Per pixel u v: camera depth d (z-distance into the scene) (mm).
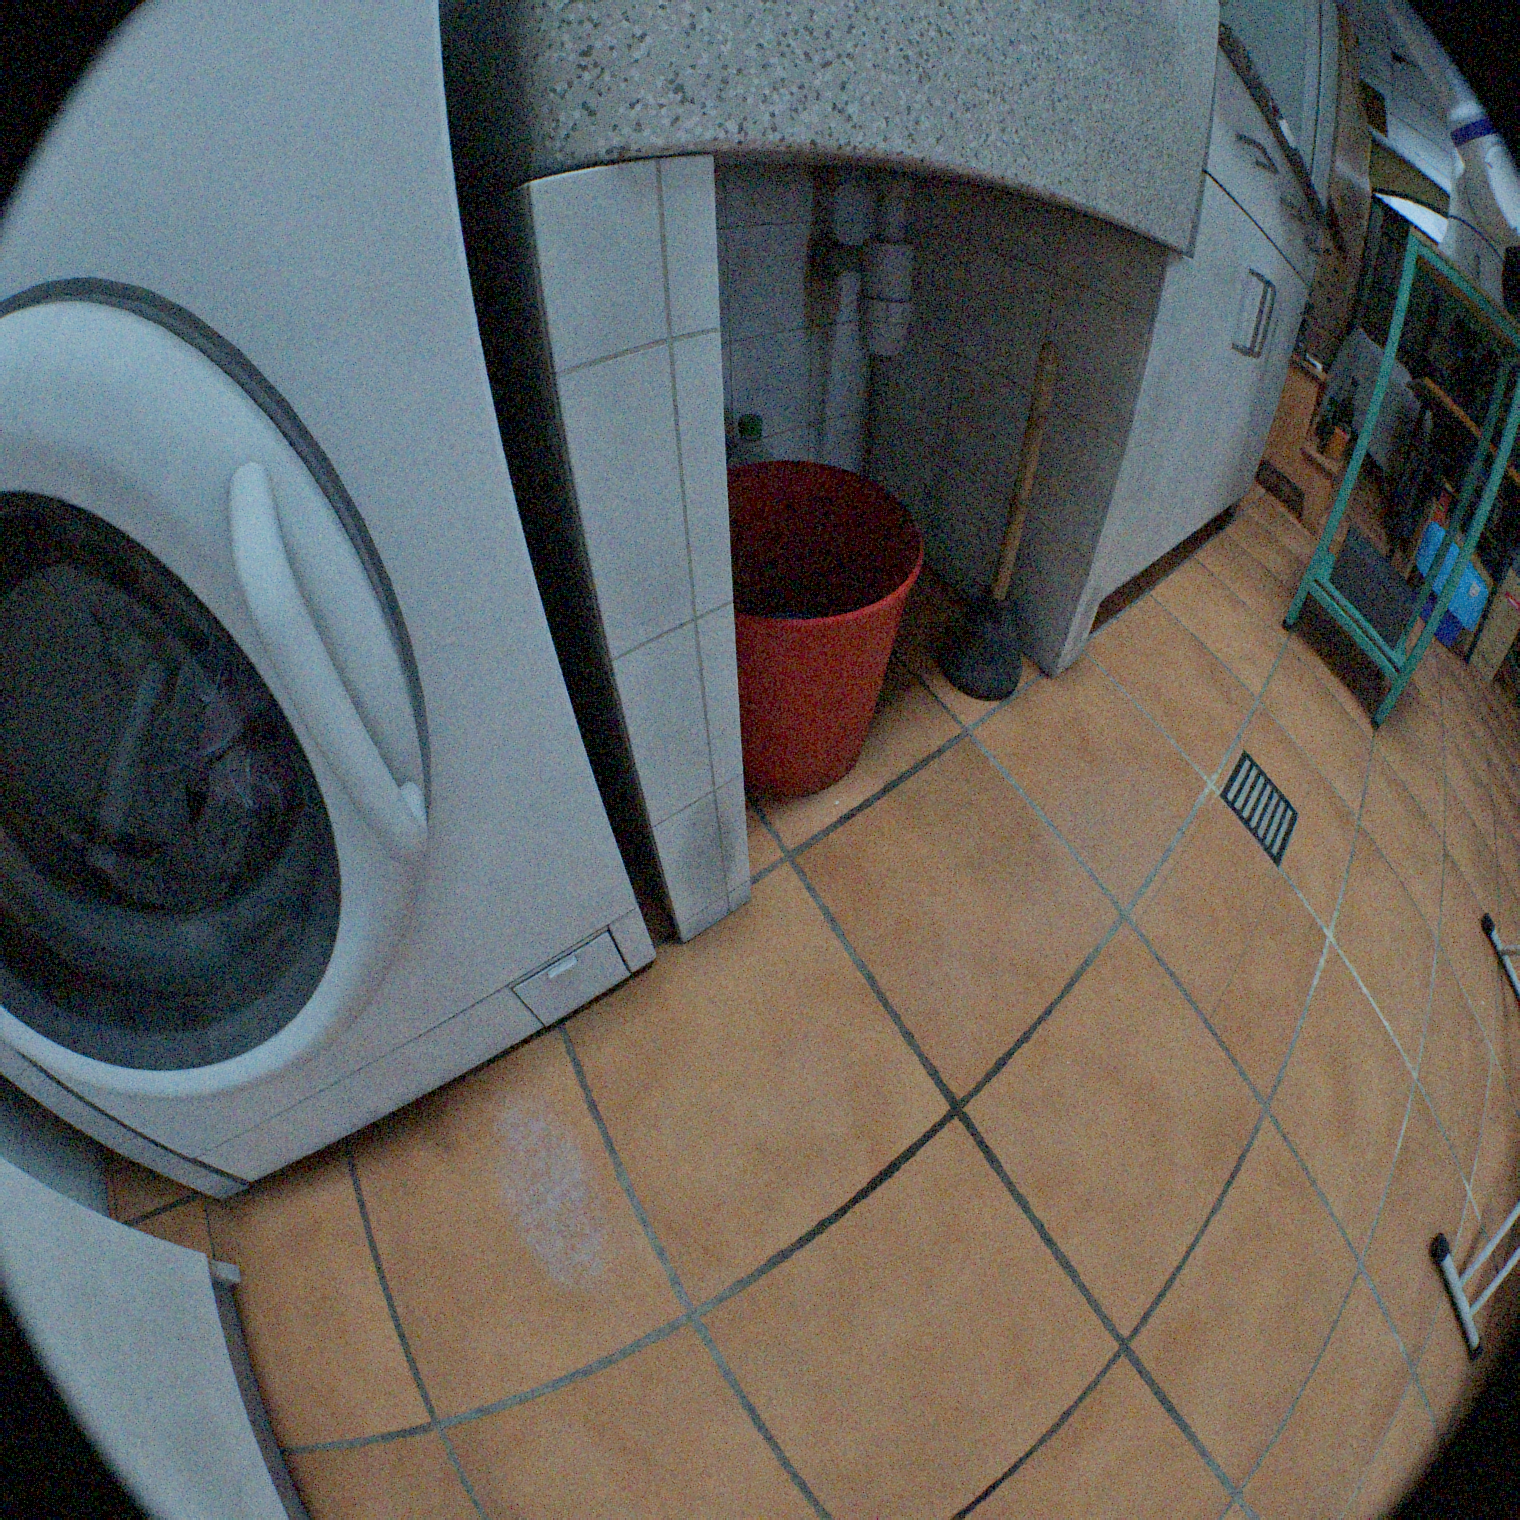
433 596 233
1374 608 710
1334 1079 410
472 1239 397
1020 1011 534
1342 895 559
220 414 108
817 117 191
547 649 291
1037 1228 406
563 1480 264
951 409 779
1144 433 561
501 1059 507
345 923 247
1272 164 321
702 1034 534
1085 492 635
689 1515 256
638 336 227
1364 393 1895
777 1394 334
